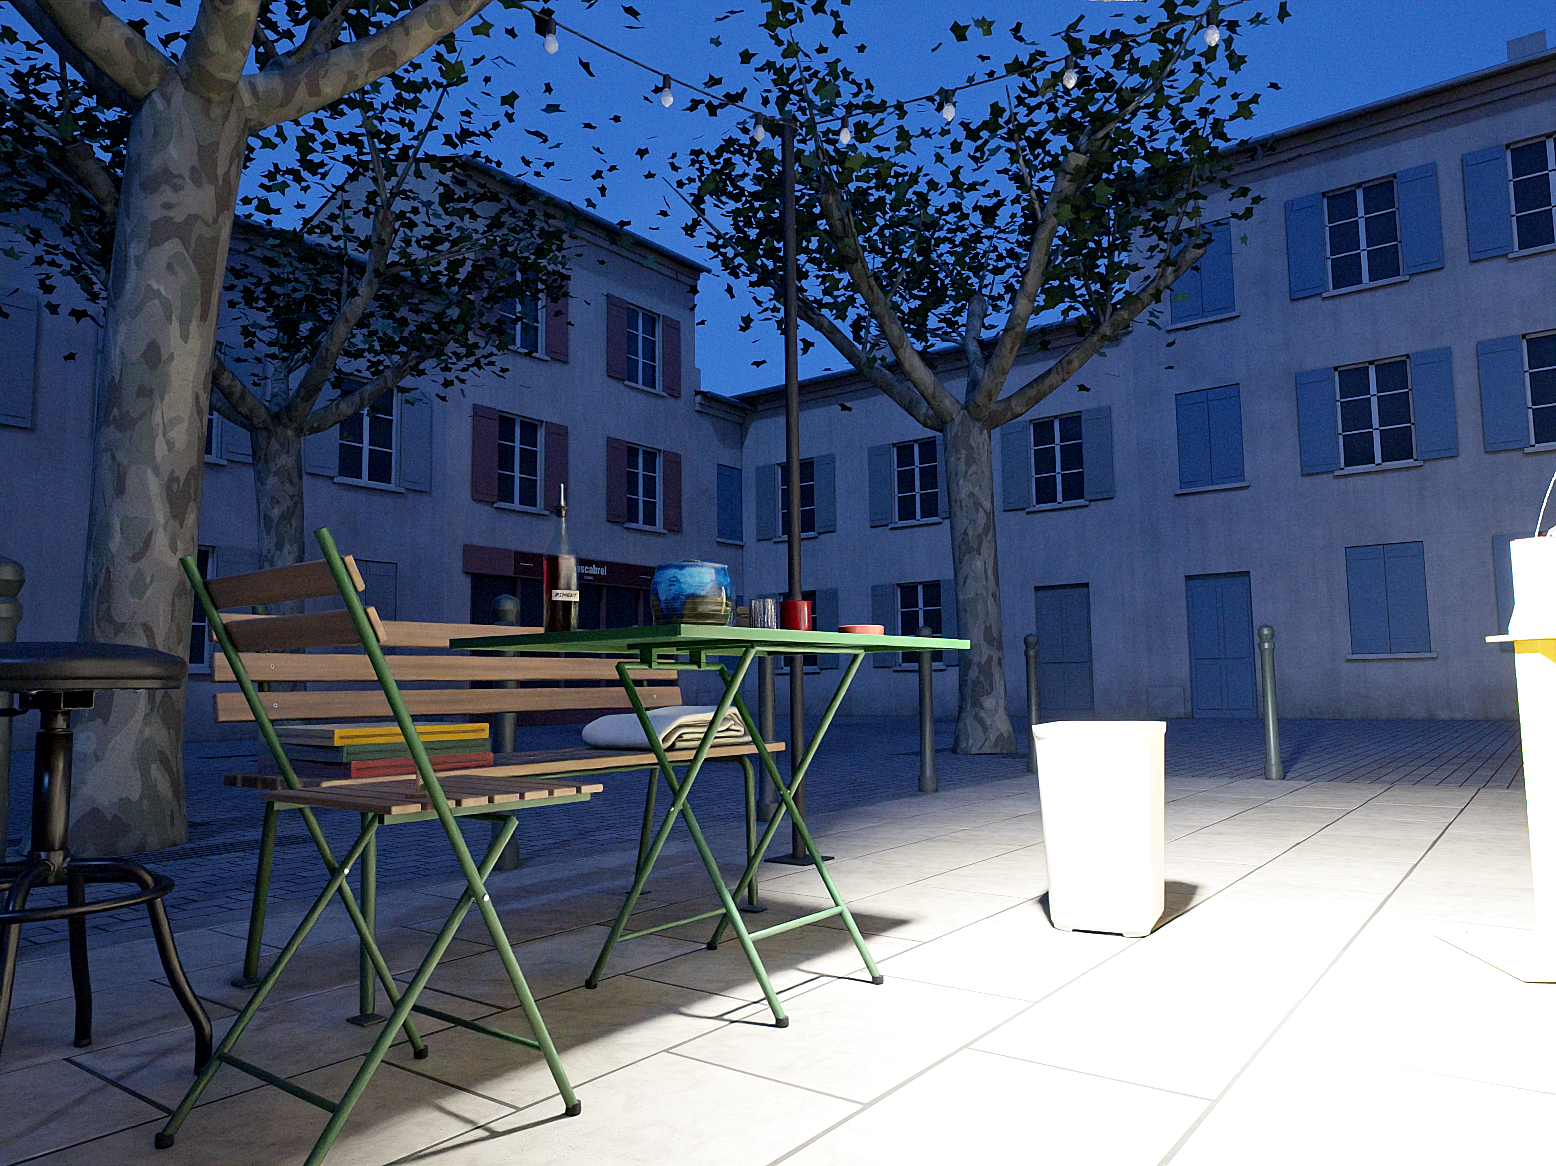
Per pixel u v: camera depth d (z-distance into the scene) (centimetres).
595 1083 163.9
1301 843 392.5
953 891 311.4
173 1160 139.2
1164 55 847.1
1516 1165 132.0
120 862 168.8
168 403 438.9
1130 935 252.3
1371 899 292.1
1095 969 224.5
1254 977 216.8
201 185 453.4
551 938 260.2
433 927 274.1
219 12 430.0
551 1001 207.7
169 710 433.6
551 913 289.0
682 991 213.1
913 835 428.3
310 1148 142.2
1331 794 557.1
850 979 219.7
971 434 960.0
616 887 325.1
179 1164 138.0
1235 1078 162.8
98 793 409.8
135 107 453.8
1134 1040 180.0
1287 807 502.8
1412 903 286.1
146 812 418.1
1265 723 649.1
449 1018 164.1
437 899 310.8
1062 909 259.1
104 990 219.6
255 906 221.3
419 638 257.1
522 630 283.3
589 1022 194.3
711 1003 204.8
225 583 151.5
